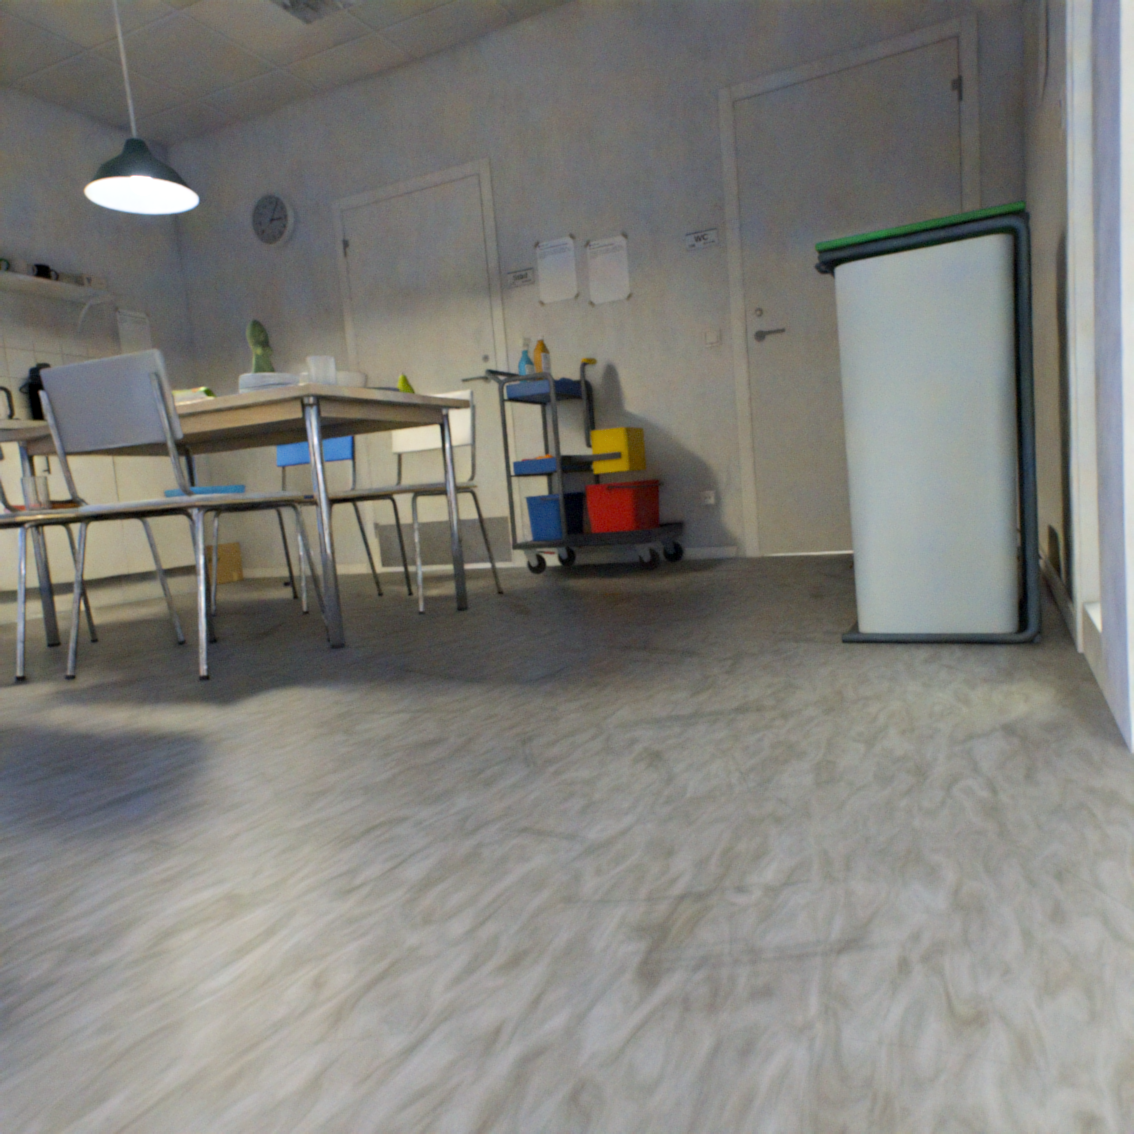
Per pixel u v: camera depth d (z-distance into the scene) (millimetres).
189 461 3552
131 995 746
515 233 4451
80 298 4770
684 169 4039
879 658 1768
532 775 1219
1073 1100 540
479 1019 666
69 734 1710
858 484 1928
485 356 4598
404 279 4762
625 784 1151
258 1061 640
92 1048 677
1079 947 699
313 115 4903
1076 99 1574
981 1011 629
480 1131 551
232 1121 581
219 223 5299
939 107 3554
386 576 4776
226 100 4875
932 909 772
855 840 924
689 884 854
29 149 4647
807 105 3767
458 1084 596
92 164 4963
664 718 1453
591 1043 626
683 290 4108
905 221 3655
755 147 3880
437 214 4622
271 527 5422
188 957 800
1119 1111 529
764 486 4041
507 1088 587
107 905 925
